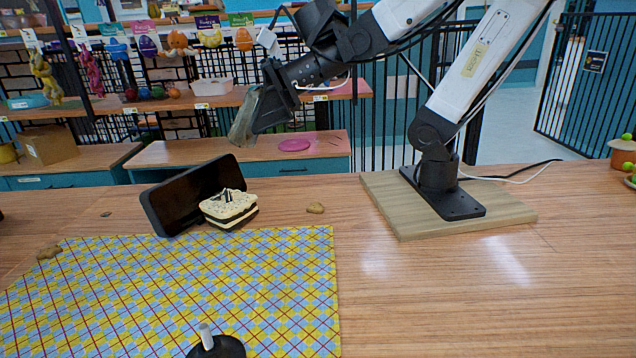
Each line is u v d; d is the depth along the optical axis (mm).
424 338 357
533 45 5169
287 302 411
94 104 1855
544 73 5262
